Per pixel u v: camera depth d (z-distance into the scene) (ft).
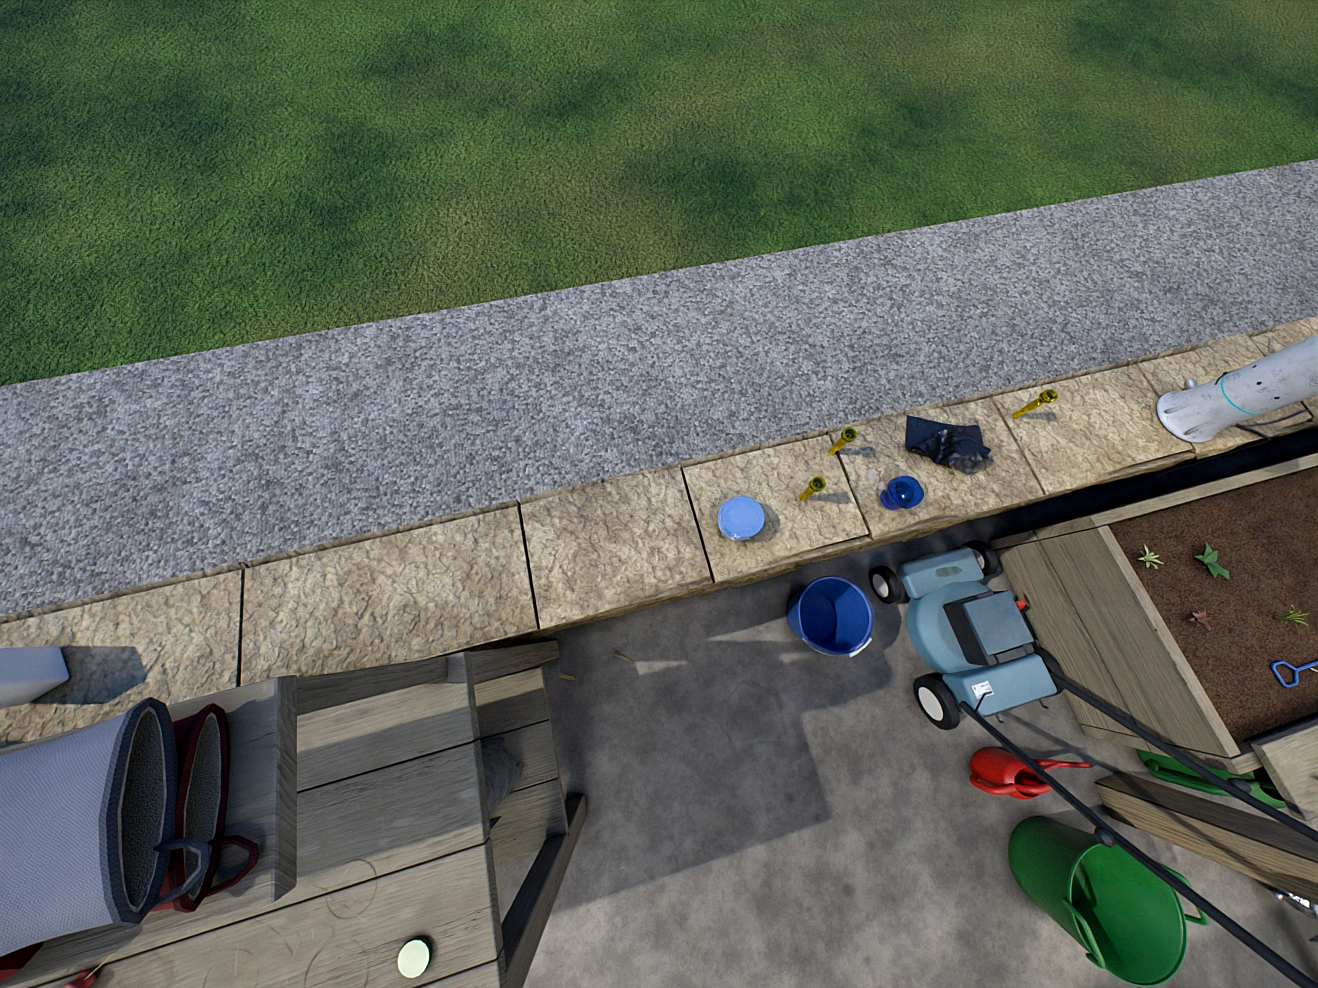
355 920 1.935
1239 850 3.415
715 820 4.277
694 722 4.546
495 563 3.048
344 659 2.812
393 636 2.869
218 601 2.895
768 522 3.227
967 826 4.354
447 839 2.043
